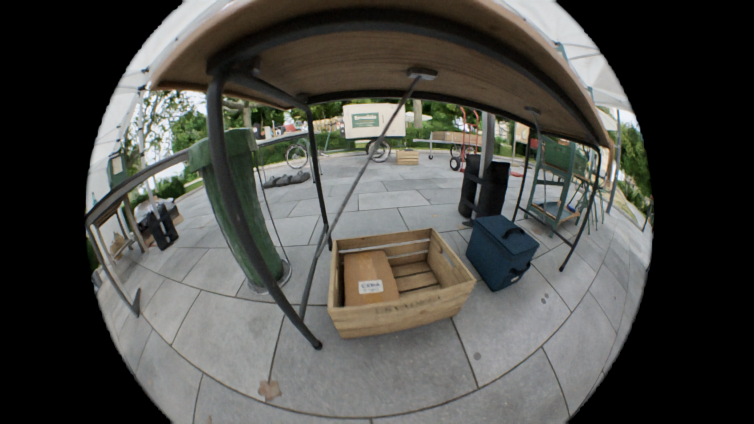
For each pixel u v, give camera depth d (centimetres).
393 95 50.1
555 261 50.8
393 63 26.7
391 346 39.4
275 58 16.9
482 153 76.2
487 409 13.4
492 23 5.9
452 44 15.0
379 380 29.8
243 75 13.6
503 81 22.8
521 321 34.2
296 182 223.5
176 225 131.0
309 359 35.1
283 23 8.2
